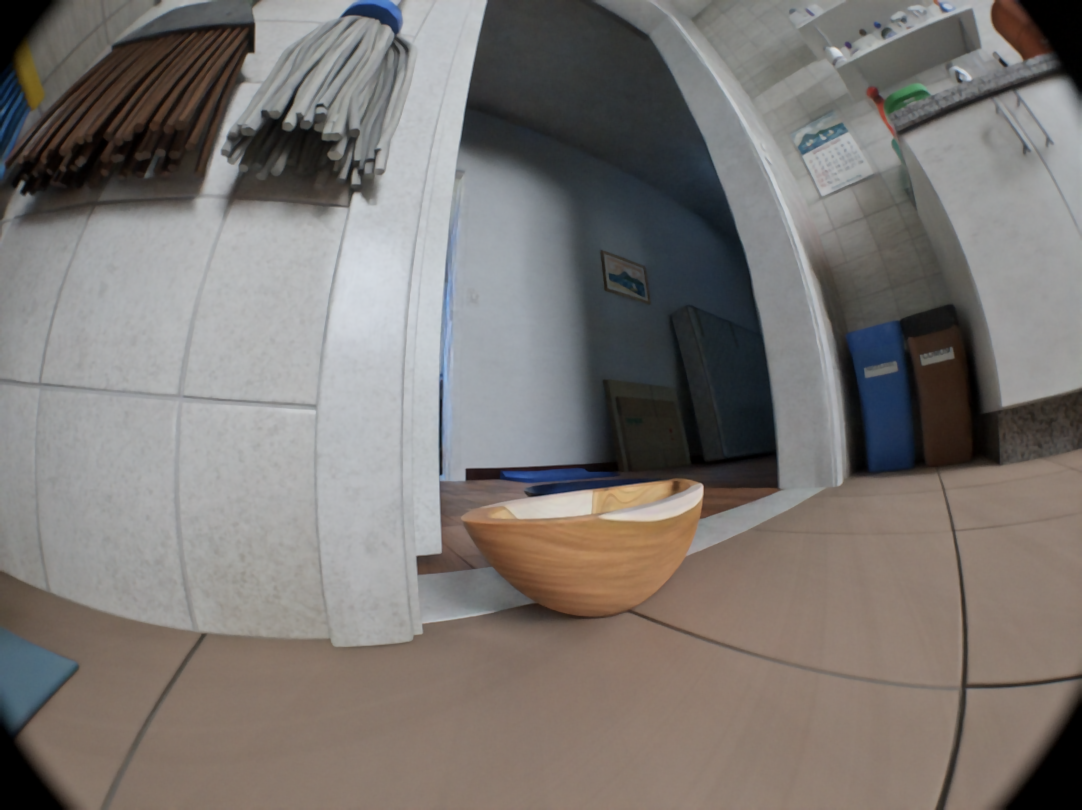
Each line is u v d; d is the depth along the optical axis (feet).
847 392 2.704
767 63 3.447
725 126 2.869
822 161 3.163
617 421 8.026
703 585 0.871
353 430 0.640
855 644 0.370
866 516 1.137
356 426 0.644
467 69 1.687
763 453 9.532
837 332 2.838
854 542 0.882
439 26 0.909
